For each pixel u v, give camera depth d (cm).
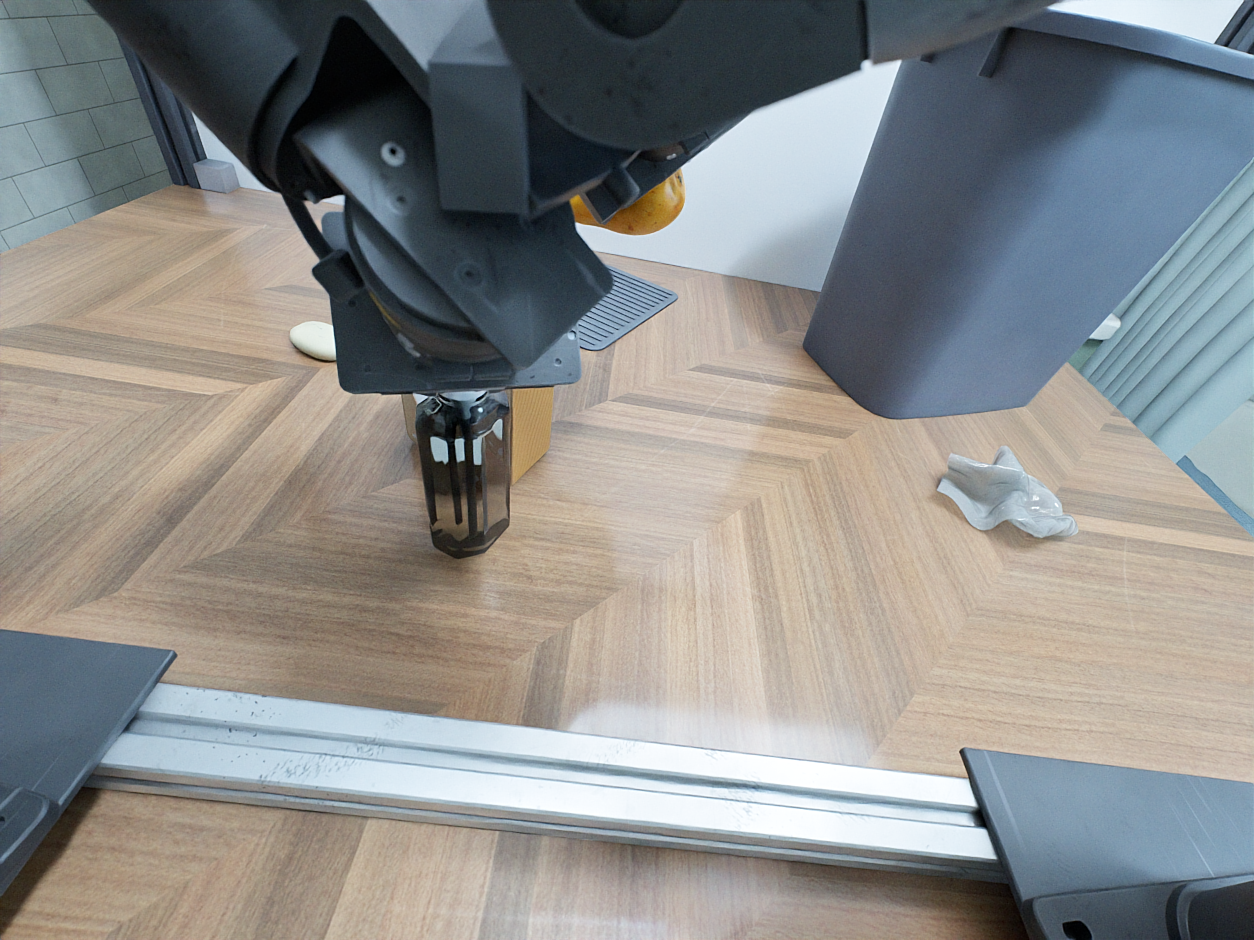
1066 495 59.9
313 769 26.0
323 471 45.2
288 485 43.5
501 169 11.5
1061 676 41.8
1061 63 41.7
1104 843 28.8
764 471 54.5
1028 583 48.8
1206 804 31.3
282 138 12.8
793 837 27.1
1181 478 66.5
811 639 40.7
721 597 42.2
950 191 51.0
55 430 43.8
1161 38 38.2
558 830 28.0
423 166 13.1
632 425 56.6
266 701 27.9
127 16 12.1
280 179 14.1
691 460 53.9
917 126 53.2
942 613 44.6
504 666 35.3
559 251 14.3
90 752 24.6
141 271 63.3
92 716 25.6
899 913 28.9
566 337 24.7
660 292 81.5
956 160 49.9
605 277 14.7
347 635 35.2
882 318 61.2
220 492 41.9
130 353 52.3
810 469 56.0
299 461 45.6
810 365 72.7
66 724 25.2
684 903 27.7
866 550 48.6
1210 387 109.1
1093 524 56.8
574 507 46.7
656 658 37.5
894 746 35.6
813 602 43.3
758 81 8.9
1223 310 109.0
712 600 41.9
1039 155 45.3
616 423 56.4
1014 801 29.6
